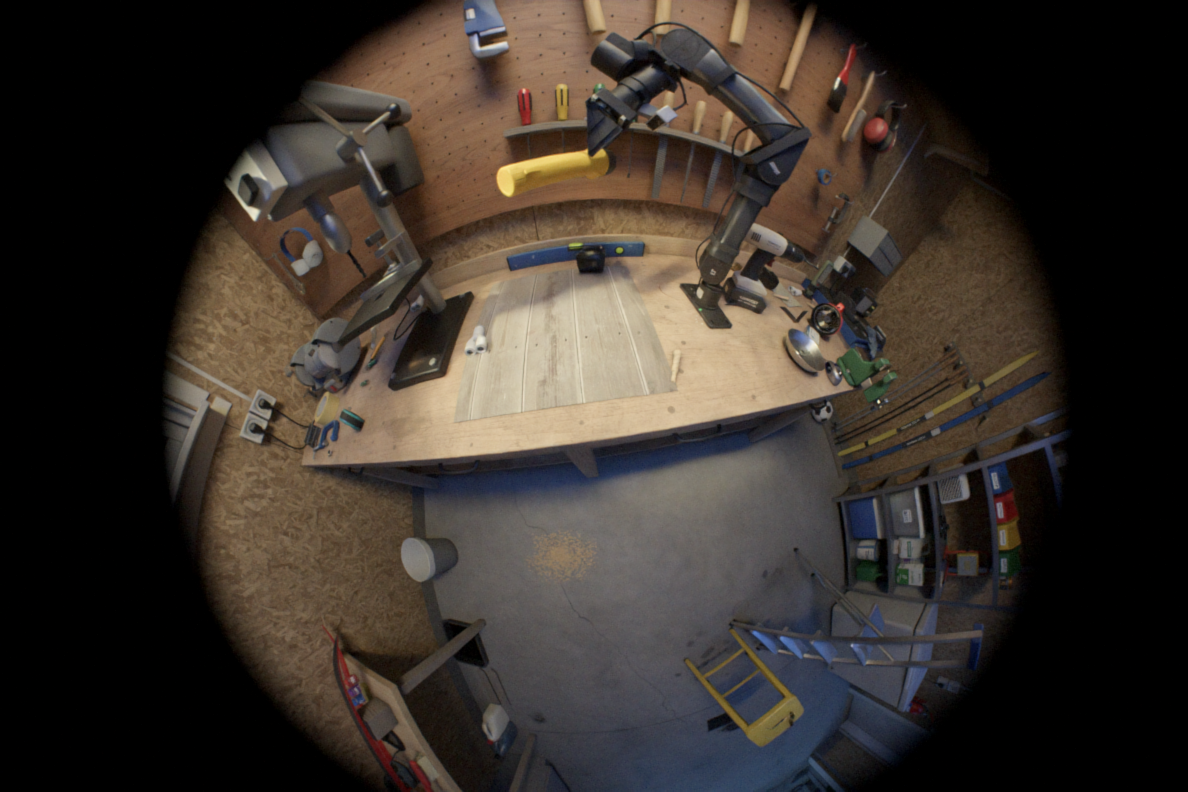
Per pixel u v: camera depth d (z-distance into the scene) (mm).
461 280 509
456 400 328
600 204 421
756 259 366
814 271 620
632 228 511
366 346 396
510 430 312
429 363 323
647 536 1015
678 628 756
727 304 489
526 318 419
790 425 1350
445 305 411
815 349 418
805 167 185
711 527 1039
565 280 490
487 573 838
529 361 368
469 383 343
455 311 401
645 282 503
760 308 472
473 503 1012
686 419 337
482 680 412
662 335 415
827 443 1296
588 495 1099
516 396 336
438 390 335
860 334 522
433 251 378
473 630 550
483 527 959
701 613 797
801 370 414
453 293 485
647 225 504
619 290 475
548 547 957
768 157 106
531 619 742
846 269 493
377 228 187
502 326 408
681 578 907
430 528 890
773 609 749
